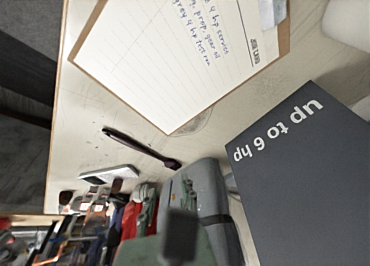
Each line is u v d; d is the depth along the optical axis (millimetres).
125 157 384
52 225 1018
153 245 112
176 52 197
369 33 147
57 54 912
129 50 187
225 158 472
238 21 180
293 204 228
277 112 305
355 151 191
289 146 262
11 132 1014
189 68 217
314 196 210
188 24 175
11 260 342
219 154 446
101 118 272
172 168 448
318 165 218
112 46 181
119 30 169
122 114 271
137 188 504
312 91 261
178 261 67
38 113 1217
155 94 243
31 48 869
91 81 215
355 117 202
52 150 321
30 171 987
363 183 176
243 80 247
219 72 229
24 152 1012
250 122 346
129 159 394
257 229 260
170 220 75
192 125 324
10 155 955
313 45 222
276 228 237
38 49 878
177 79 228
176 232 74
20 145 1015
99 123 280
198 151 414
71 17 158
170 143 365
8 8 730
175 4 159
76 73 204
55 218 1001
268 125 312
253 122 348
